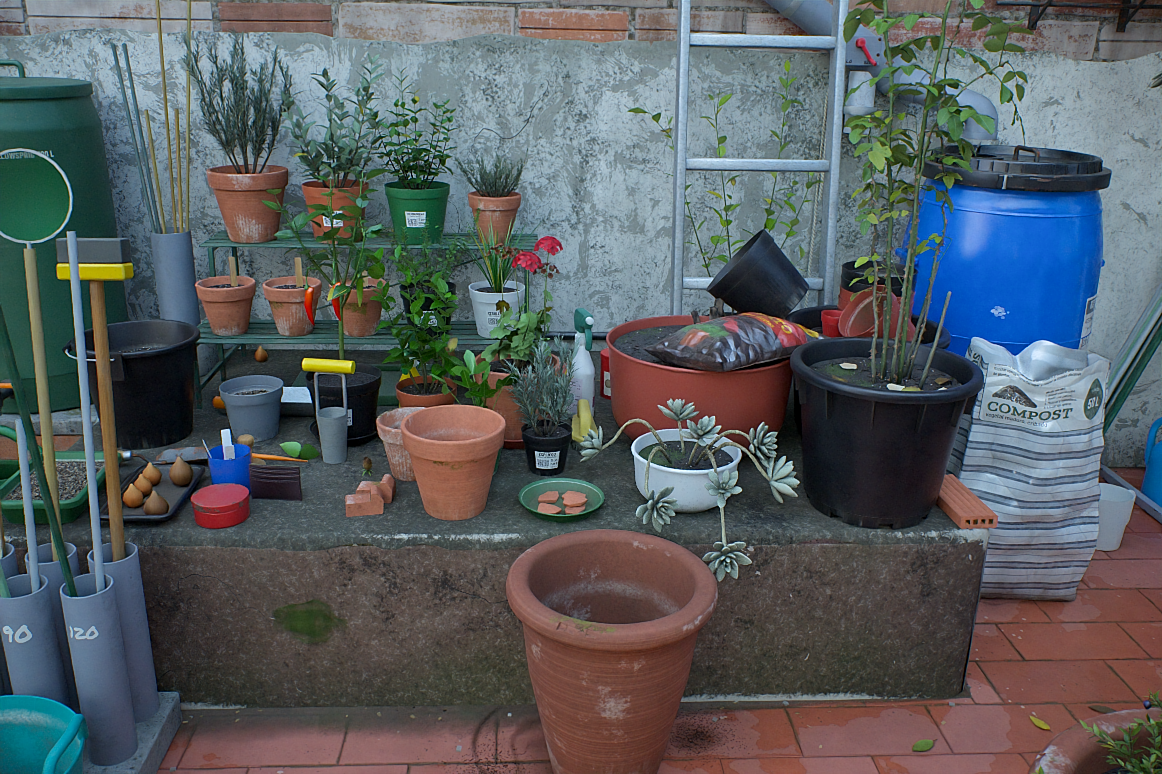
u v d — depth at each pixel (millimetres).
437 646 1952
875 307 1887
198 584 1878
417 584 1905
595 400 2572
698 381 2061
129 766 1718
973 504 1984
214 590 1884
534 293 2905
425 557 1886
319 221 2565
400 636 1941
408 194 2532
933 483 1912
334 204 2536
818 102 2768
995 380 2242
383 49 2659
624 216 2844
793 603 1961
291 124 2503
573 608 1865
